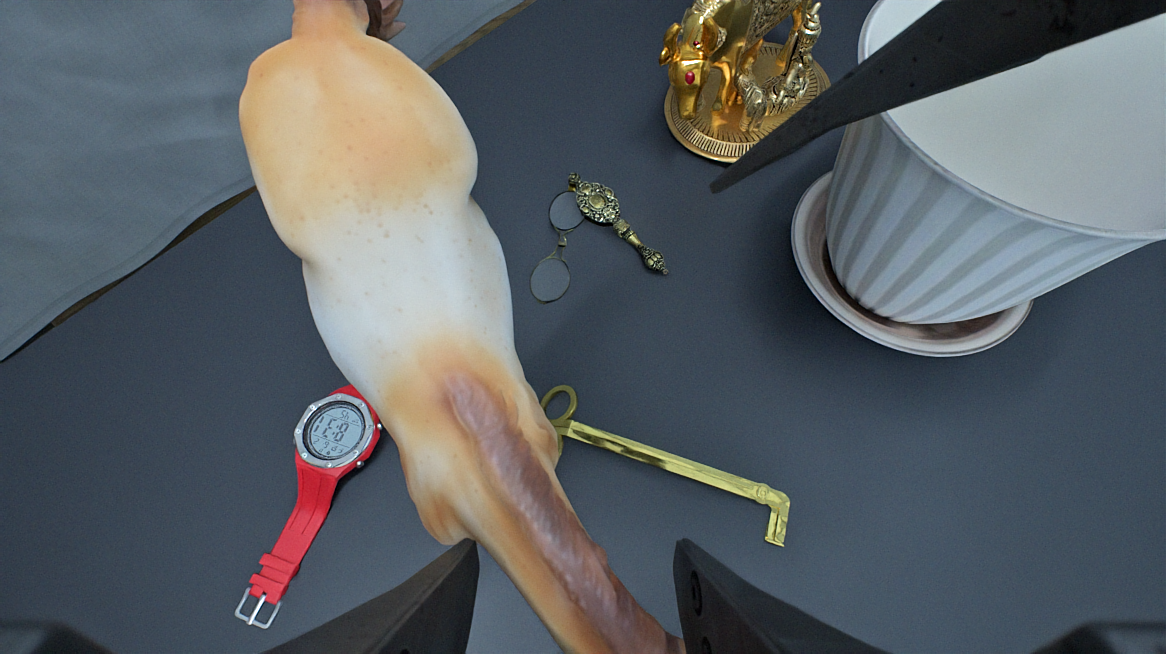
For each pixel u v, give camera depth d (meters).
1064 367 0.406
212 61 0.394
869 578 0.344
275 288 0.434
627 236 0.445
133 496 0.365
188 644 0.328
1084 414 0.390
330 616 0.335
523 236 0.455
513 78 0.535
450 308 0.136
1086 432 0.385
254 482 0.369
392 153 0.127
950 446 0.380
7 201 0.356
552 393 0.389
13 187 0.353
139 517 0.359
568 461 0.375
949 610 0.337
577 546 0.120
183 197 0.444
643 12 0.578
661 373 0.403
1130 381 0.401
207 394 0.396
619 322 0.421
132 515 0.360
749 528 0.357
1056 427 0.386
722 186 0.143
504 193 0.475
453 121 0.137
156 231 0.438
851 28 0.568
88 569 0.346
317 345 0.412
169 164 0.422
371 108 0.128
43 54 0.331
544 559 0.119
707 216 0.465
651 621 0.121
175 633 0.331
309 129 0.125
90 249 0.409
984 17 0.087
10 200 0.357
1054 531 0.357
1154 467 0.374
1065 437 0.383
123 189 0.404
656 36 0.562
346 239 0.127
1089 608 0.337
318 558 0.349
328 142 0.124
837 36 0.563
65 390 0.397
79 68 0.348
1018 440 0.382
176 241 0.574
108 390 0.397
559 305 0.427
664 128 0.508
